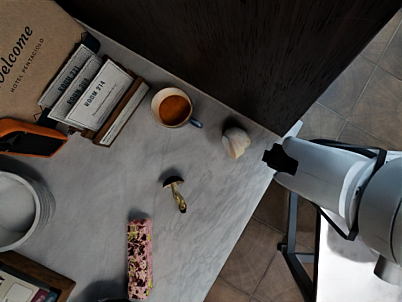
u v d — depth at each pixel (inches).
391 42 55.24
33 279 17.39
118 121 17.78
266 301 50.60
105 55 17.36
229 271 50.36
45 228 18.16
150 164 18.90
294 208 43.77
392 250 6.90
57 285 16.97
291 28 6.71
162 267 18.61
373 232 7.21
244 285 50.44
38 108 16.50
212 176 19.19
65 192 18.37
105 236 18.43
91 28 18.96
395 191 6.78
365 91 54.25
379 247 7.27
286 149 10.31
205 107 19.41
